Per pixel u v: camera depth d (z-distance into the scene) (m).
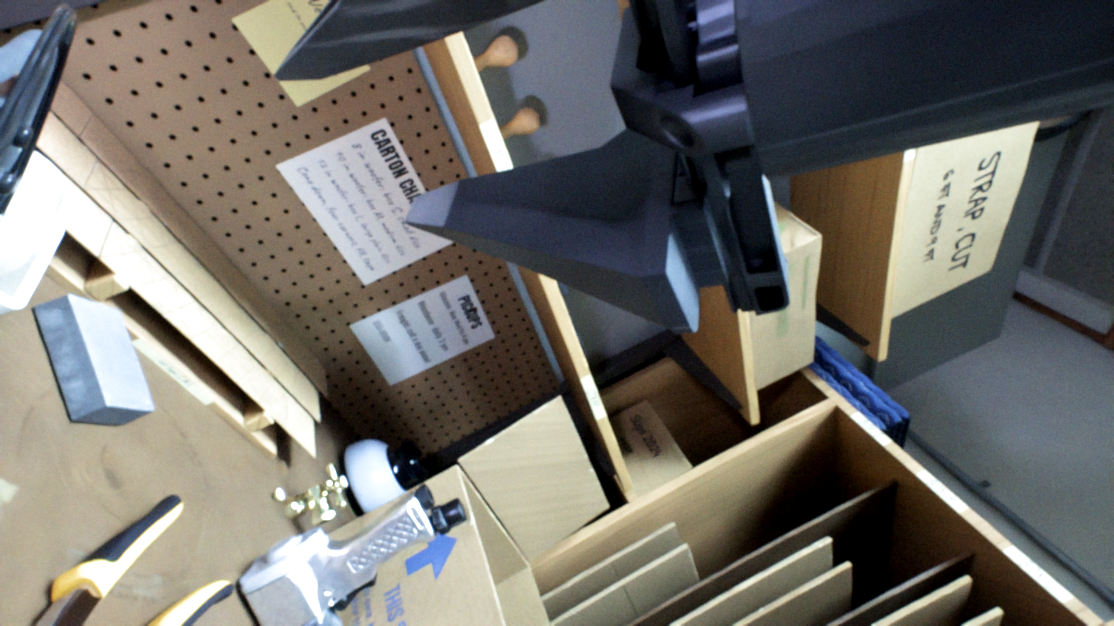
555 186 0.158
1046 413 1.645
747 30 0.091
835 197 1.003
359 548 0.586
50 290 0.533
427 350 1.032
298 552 0.576
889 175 0.875
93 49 0.664
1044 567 1.412
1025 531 1.451
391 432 1.108
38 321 0.499
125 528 0.480
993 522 1.492
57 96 0.636
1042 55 0.086
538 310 0.973
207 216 0.786
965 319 1.712
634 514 1.072
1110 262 1.743
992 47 0.086
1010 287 1.695
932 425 1.689
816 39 0.089
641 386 1.298
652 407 1.354
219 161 0.756
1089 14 0.082
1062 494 1.504
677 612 1.031
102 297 0.563
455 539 0.696
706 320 1.041
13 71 0.271
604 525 1.062
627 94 0.112
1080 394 1.661
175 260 0.675
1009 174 0.947
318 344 0.947
